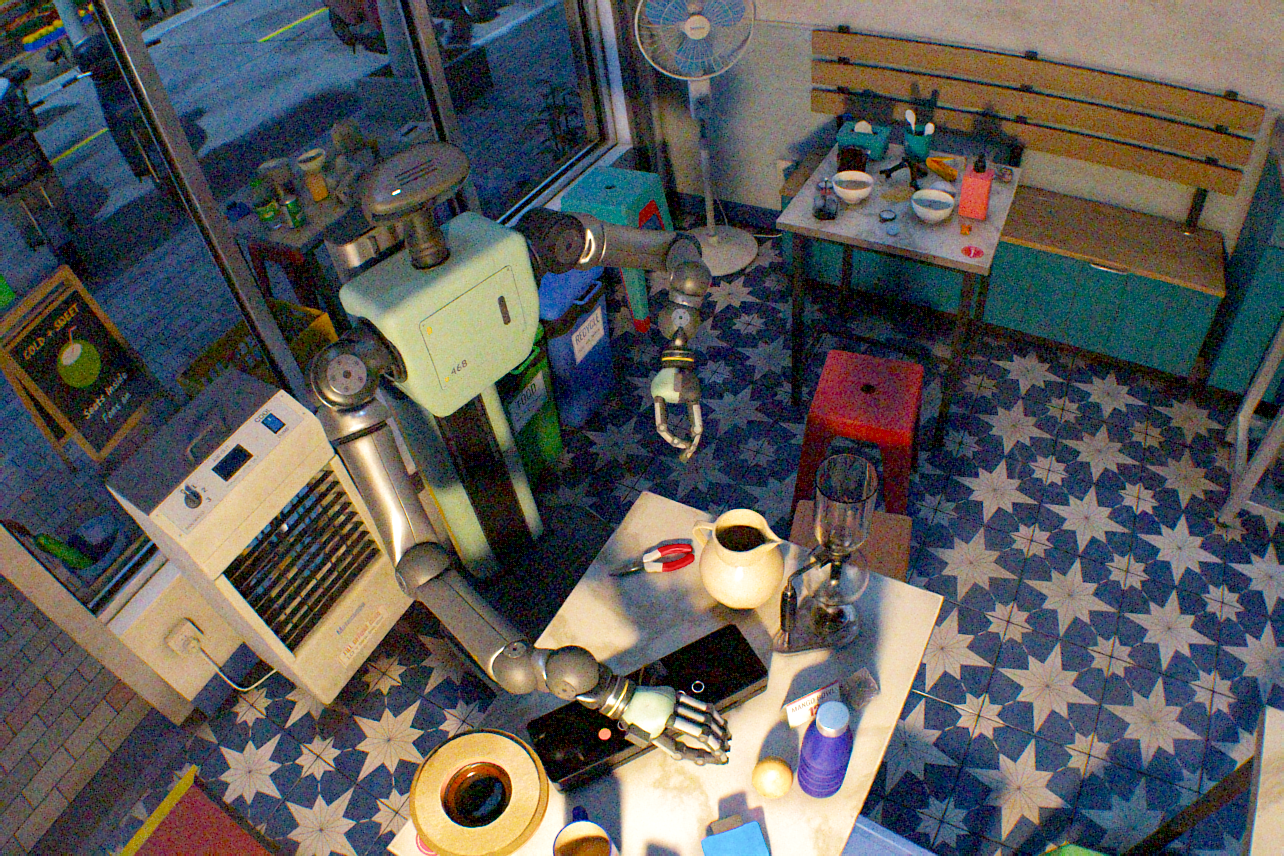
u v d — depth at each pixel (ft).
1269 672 5.709
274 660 6.409
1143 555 6.786
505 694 4.172
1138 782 5.352
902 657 4.008
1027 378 8.640
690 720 3.470
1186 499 7.131
